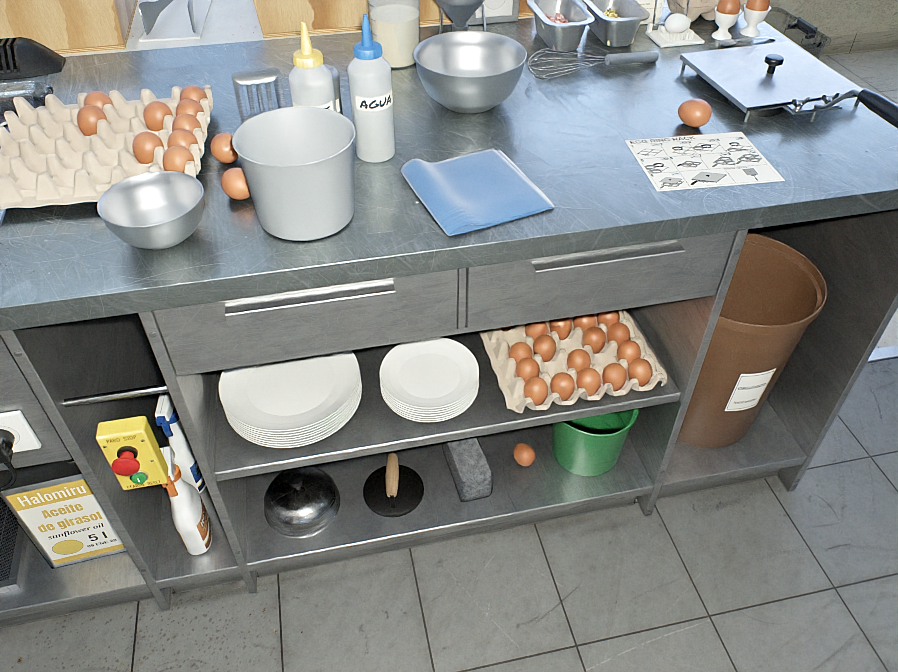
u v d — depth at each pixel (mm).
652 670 1477
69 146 1153
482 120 1294
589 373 1375
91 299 951
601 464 1609
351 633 1533
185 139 1132
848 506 1757
